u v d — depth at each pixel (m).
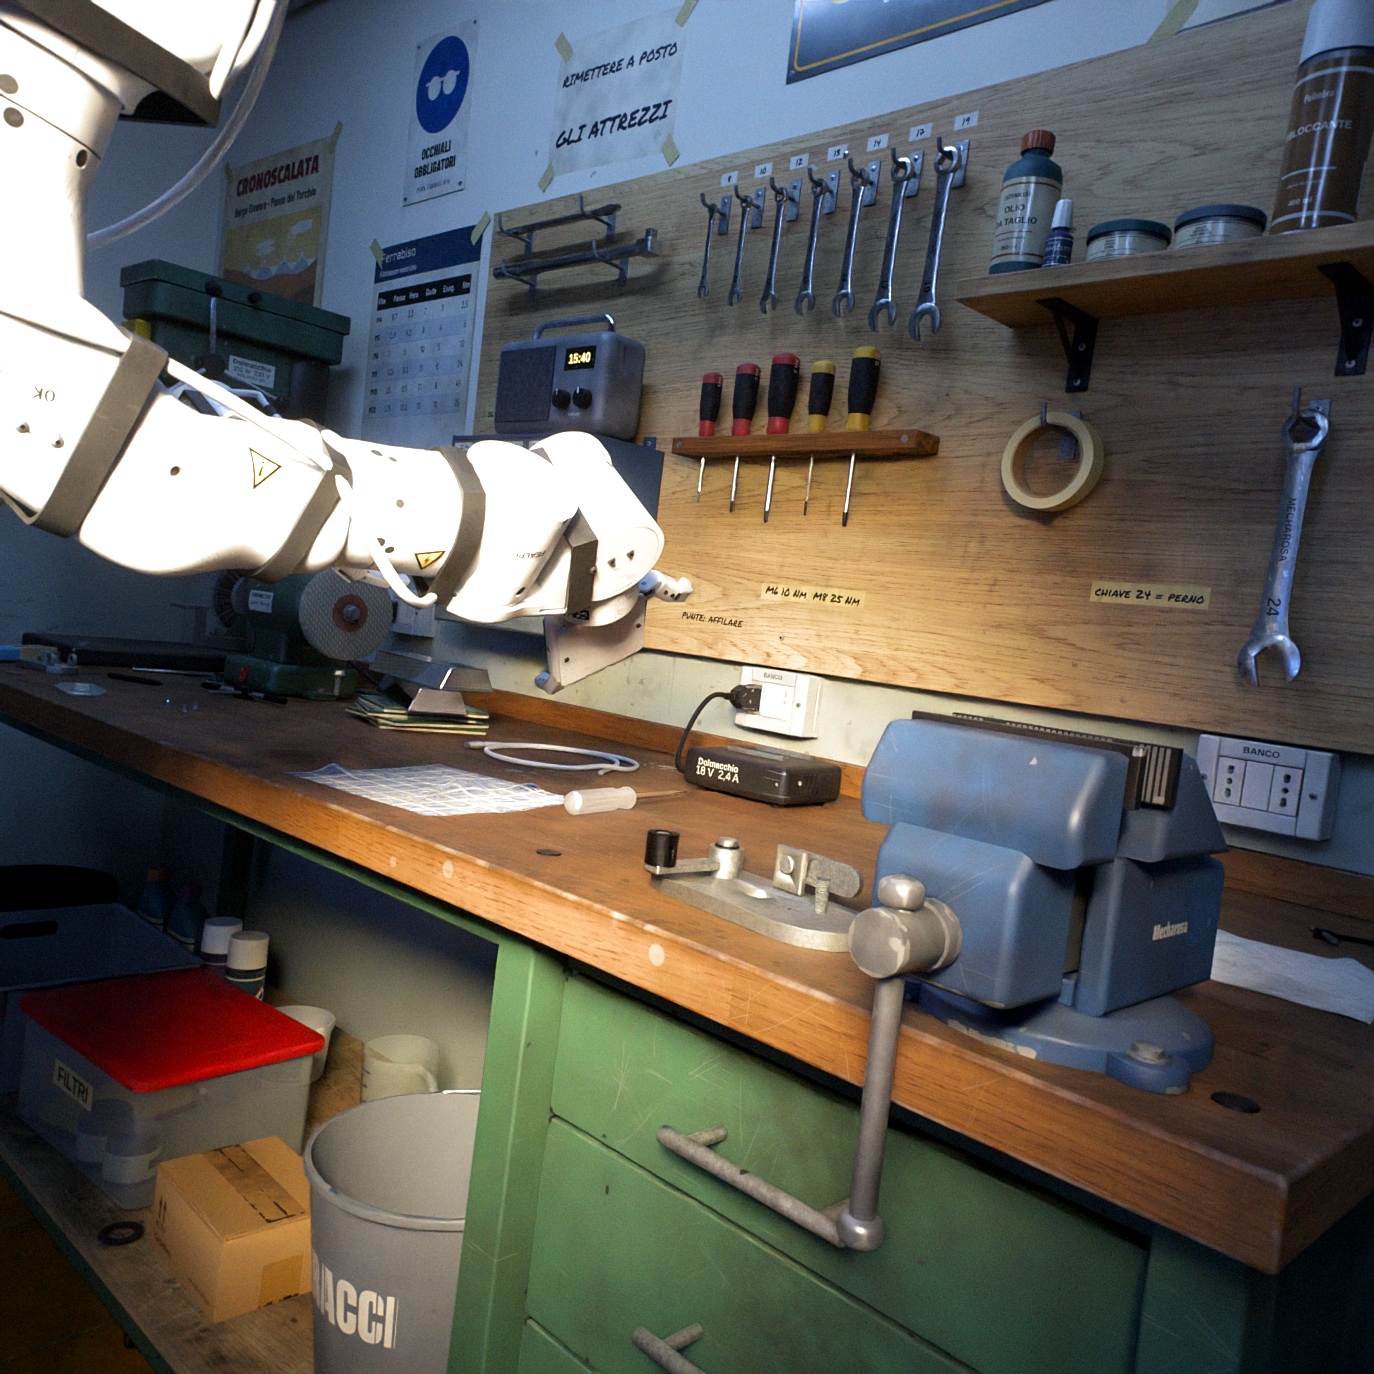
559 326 1.793
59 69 0.521
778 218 1.555
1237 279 1.102
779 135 1.635
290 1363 1.299
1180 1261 0.569
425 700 1.581
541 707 1.912
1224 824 1.191
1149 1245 0.618
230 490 0.612
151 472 0.576
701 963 0.723
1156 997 0.661
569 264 1.835
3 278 0.533
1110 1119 0.546
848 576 1.484
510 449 0.773
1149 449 1.229
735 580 1.616
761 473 1.592
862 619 1.466
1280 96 1.161
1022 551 1.321
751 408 1.576
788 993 0.676
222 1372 1.275
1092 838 0.537
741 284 1.633
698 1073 0.827
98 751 1.399
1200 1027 0.637
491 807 1.099
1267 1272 0.500
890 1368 0.712
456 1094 1.408
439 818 1.027
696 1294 0.820
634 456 1.682
